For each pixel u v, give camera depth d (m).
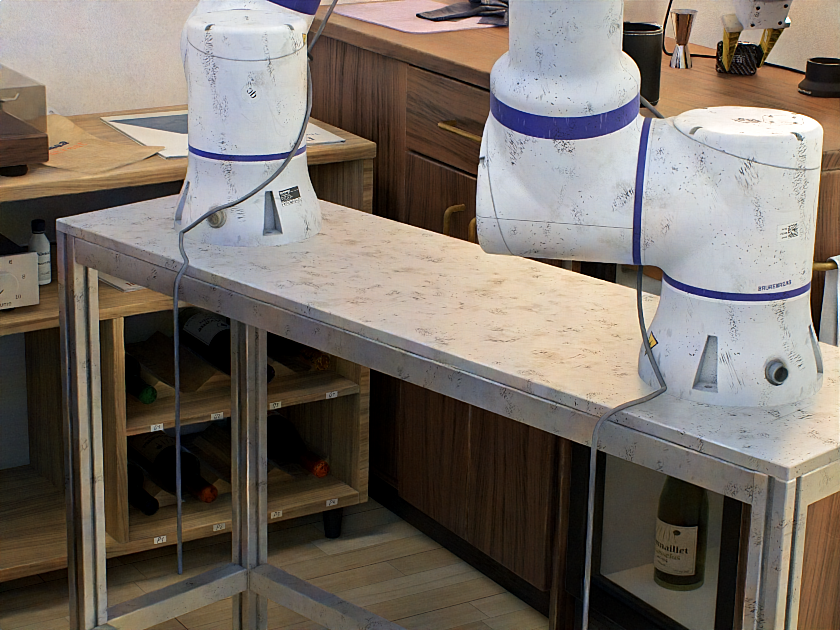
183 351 3.571
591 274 3.029
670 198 2.092
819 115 2.881
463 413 3.347
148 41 3.578
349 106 3.571
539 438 3.162
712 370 2.145
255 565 3.151
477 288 2.506
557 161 2.085
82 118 3.497
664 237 2.110
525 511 3.227
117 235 2.701
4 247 3.179
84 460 2.857
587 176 2.096
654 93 2.907
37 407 3.573
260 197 2.661
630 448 2.110
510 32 2.080
